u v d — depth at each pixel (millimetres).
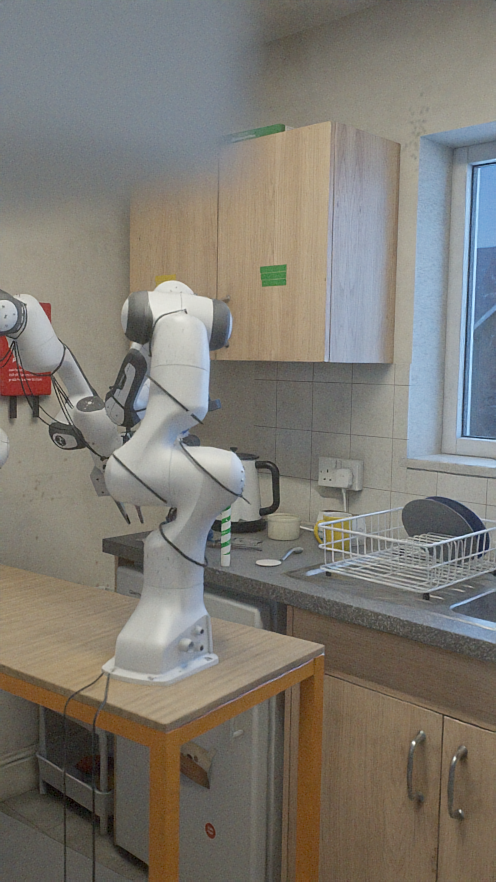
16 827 2112
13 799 2731
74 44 77
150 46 83
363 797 1824
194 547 1520
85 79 78
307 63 2556
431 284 2396
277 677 1527
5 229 2589
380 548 2295
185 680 1455
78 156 83
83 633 1694
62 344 2084
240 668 1517
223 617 2055
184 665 1498
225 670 1505
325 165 2139
